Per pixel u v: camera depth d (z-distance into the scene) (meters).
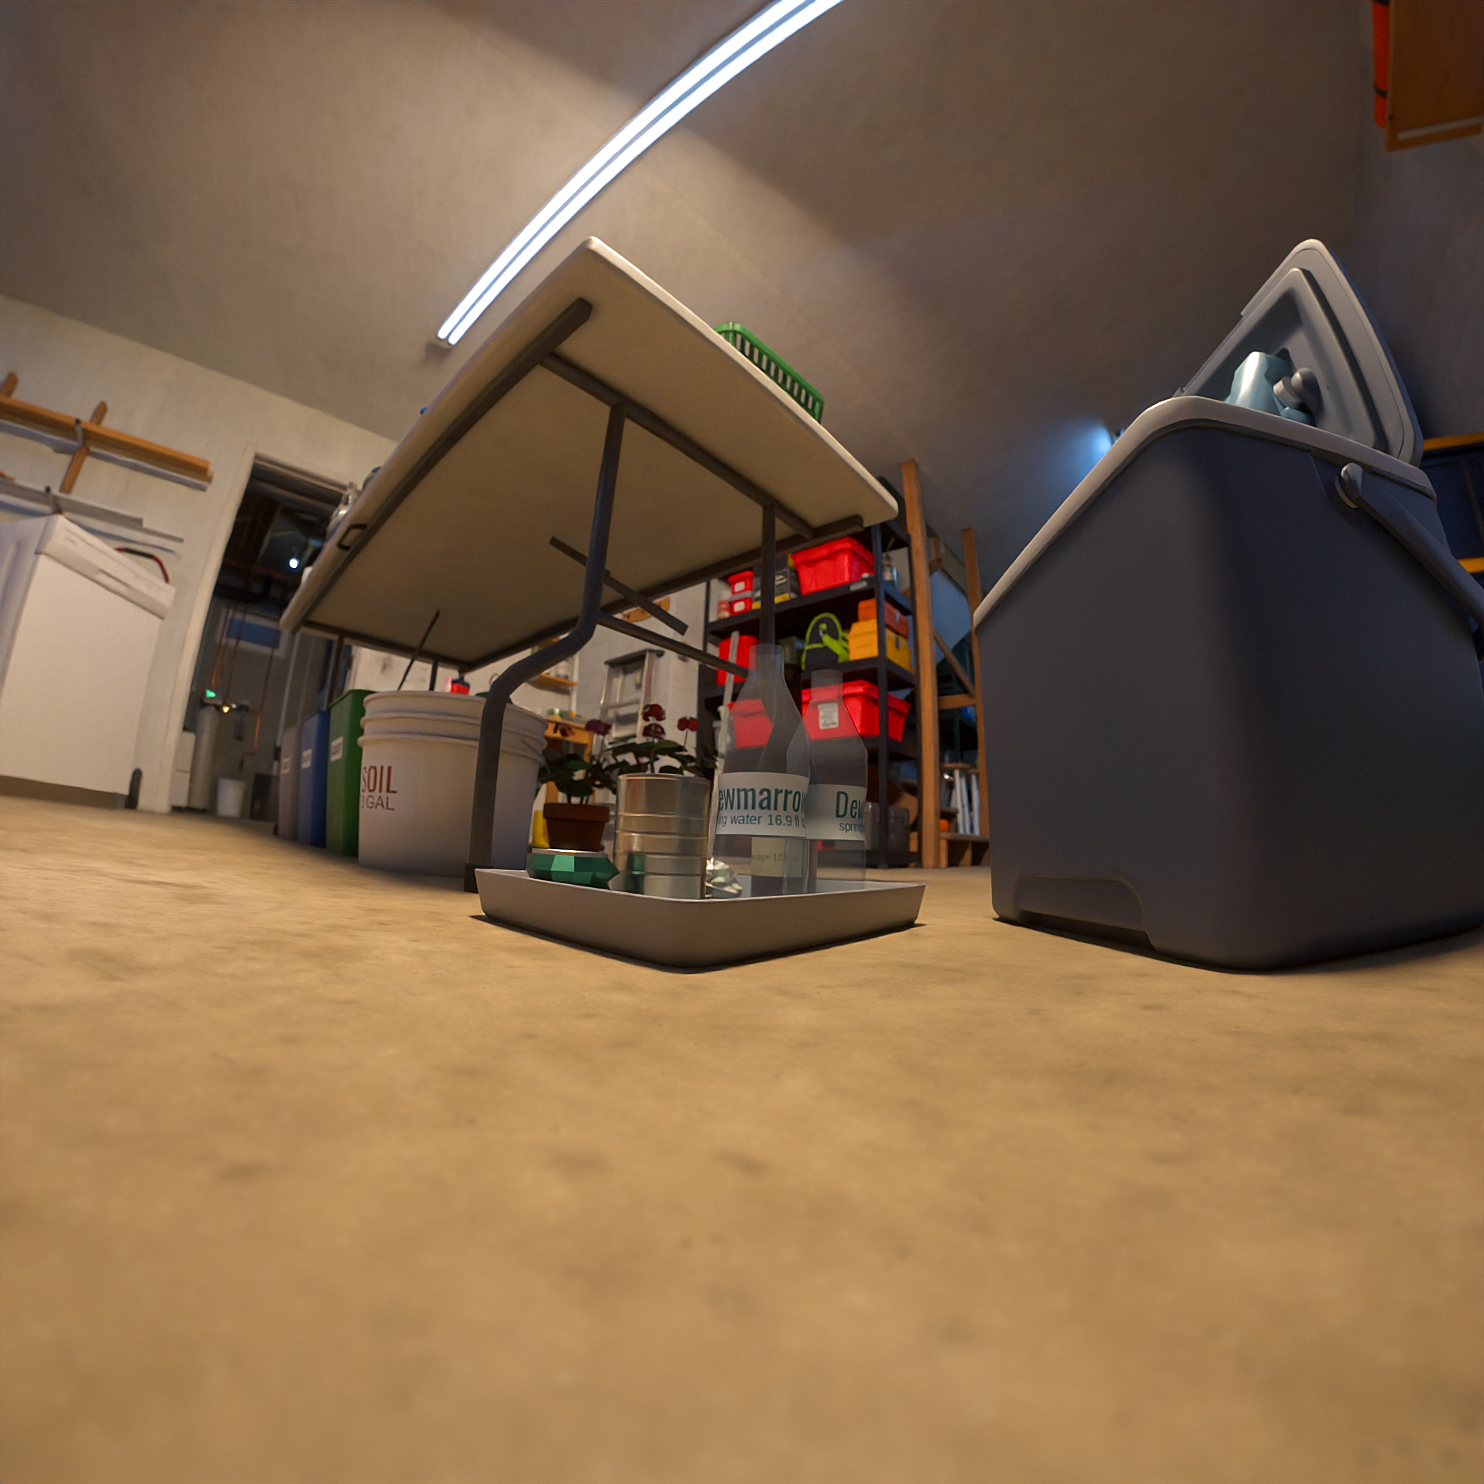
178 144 1.175
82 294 1.644
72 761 1.341
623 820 0.454
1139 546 0.279
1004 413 2.911
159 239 1.540
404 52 1.118
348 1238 0.056
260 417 2.647
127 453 2.006
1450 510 0.854
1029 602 0.426
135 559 2.170
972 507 3.898
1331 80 0.772
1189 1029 0.146
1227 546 0.226
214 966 0.165
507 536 1.224
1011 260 1.938
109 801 1.572
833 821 0.437
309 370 2.574
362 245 1.877
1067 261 1.874
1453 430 1.108
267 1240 0.051
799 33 1.156
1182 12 0.798
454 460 0.944
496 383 0.734
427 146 1.488
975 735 6.294
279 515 4.308
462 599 1.561
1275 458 0.228
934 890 0.987
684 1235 0.070
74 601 1.297
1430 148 0.626
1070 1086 0.118
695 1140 0.102
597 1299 0.054
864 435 3.272
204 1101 0.079
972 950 0.336
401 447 0.905
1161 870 0.262
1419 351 1.147
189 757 3.393
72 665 1.320
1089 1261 0.056
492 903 0.385
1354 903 0.190
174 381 2.245
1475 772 0.192
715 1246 0.067
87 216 1.288
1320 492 0.223
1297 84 0.843
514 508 1.112
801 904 0.337
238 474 2.565
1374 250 1.151
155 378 2.161
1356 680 0.205
